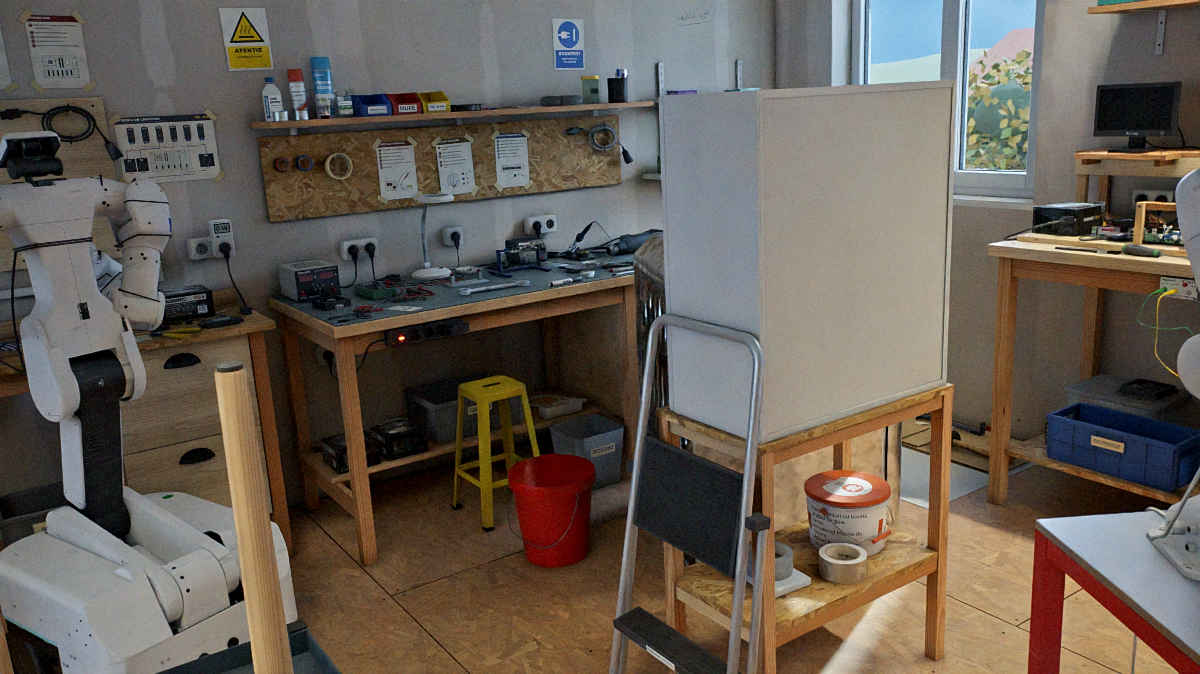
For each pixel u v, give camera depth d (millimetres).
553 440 3667
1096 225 3108
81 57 2982
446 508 3521
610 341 3734
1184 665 1313
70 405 2353
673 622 2332
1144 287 2786
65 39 2951
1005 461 3287
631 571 2302
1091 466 3061
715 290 2000
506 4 3758
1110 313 3486
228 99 3241
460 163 3735
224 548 2436
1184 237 1464
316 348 3530
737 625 1953
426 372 3827
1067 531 1635
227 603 2409
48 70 2939
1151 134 3069
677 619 2330
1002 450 3265
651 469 2182
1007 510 3270
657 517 2158
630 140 4199
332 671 1132
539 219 3950
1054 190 3576
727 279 1963
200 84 3185
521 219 3956
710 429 2074
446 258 3793
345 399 2972
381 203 3583
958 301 3999
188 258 3253
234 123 3265
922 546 2404
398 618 2781
